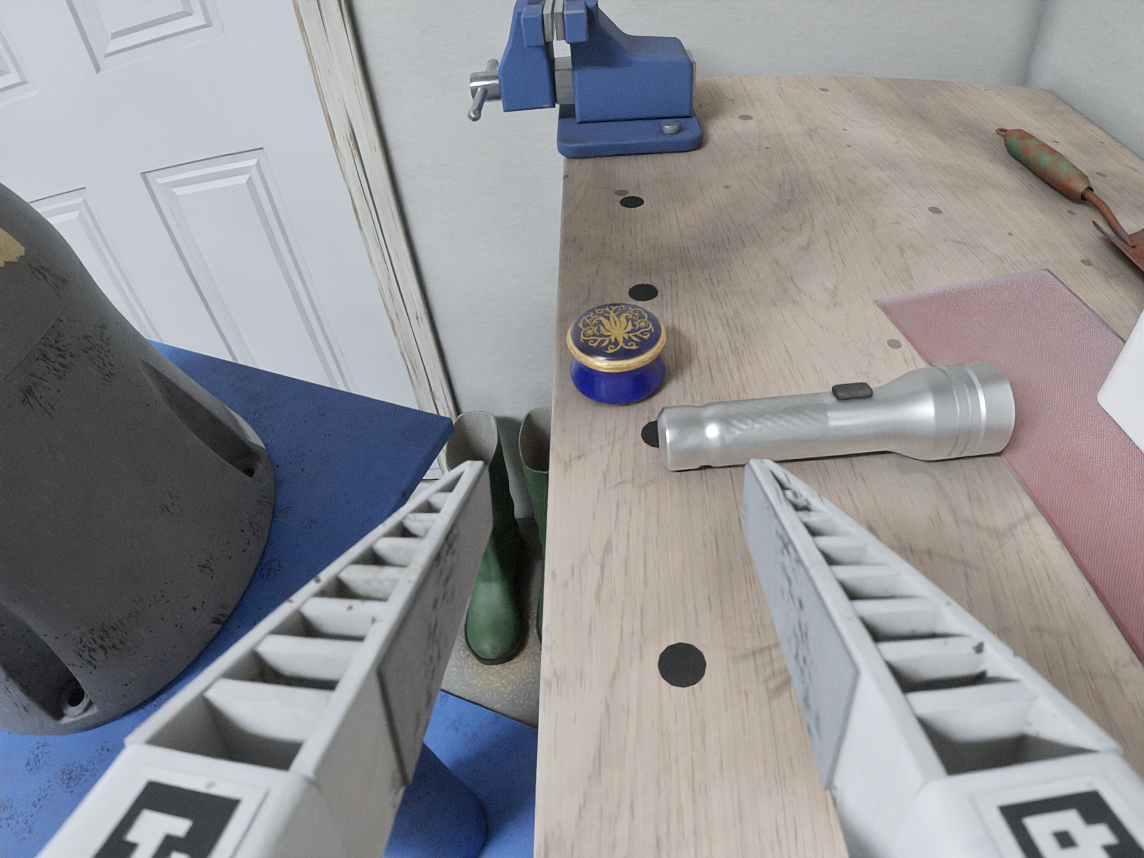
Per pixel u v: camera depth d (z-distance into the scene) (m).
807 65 0.720
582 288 0.417
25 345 0.214
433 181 0.848
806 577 0.100
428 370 1.076
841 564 0.109
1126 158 0.521
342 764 0.068
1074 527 0.258
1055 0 0.607
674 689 0.235
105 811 0.053
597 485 0.307
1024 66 0.687
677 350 0.368
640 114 0.566
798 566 0.105
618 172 0.530
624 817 0.204
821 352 0.356
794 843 0.191
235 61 0.815
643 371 0.331
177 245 1.041
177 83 0.830
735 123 0.589
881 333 0.363
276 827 0.055
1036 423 0.303
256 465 0.362
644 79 0.543
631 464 0.314
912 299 0.379
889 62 0.707
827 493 0.290
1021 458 0.289
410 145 0.810
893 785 0.063
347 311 1.143
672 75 0.539
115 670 0.260
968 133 0.559
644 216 0.475
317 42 0.695
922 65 0.705
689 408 0.295
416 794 0.660
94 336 0.255
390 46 0.716
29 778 0.245
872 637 0.089
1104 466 0.278
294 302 1.129
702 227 0.458
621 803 0.208
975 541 0.263
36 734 0.256
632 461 0.315
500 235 0.908
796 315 0.381
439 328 1.030
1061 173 0.455
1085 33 0.571
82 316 0.249
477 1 0.680
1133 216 0.444
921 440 0.275
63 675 0.268
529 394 1.132
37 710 0.249
